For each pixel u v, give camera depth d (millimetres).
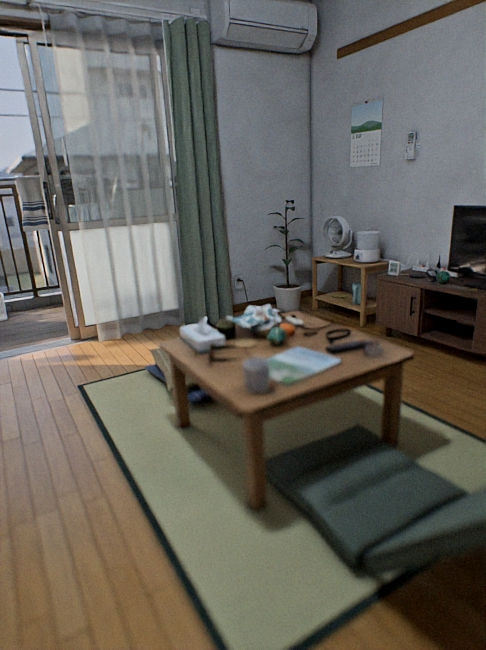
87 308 3179
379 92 3007
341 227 3315
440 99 2638
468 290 2352
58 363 2793
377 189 3190
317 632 1035
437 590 1127
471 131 2516
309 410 2042
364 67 3074
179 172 3081
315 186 3766
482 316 2276
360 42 3050
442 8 2510
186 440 1854
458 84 2527
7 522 1446
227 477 1604
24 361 2859
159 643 1034
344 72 3239
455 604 1088
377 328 3115
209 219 3107
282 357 1617
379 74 2978
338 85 3314
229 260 3576
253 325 1846
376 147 3118
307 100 3589
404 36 2761
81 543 1343
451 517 926
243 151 3407
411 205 2965
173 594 1157
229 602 1122
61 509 1493
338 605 1098
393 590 1130
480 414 1935
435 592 1122
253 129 3406
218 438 1856
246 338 1859
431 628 1034
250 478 1396
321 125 3556
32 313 4027
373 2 2907
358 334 1833
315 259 3446
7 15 2462
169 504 1483
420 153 2828
